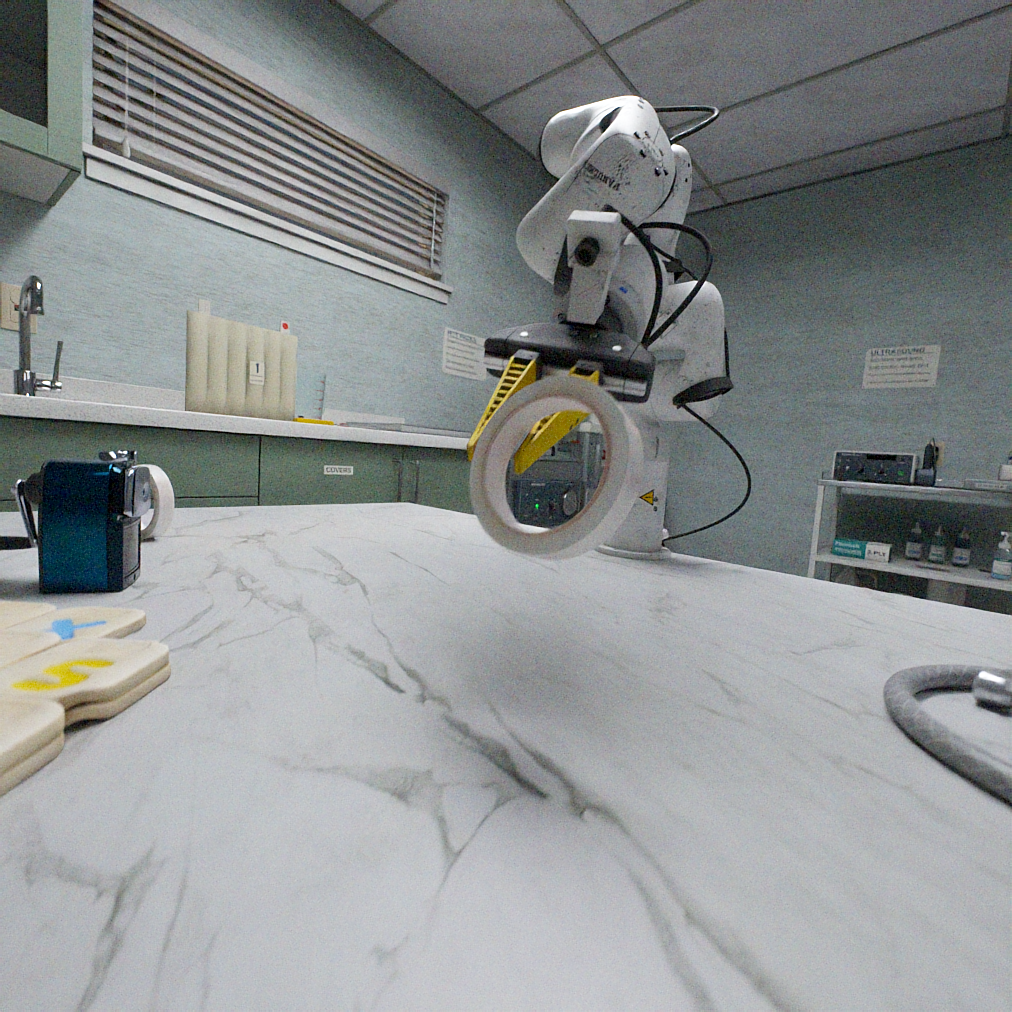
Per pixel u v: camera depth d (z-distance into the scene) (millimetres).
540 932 167
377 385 2219
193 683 316
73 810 205
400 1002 143
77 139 1176
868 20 1823
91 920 160
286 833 202
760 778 260
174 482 1171
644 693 347
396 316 2255
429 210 2380
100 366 1510
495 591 576
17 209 1349
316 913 168
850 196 2759
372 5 1908
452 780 241
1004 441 2391
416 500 1651
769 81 2139
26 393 1286
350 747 262
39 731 226
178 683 315
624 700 334
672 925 173
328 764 246
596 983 152
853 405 2763
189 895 171
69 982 142
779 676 391
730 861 203
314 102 1892
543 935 166
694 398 760
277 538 789
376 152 2099
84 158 1437
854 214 2749
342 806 219
